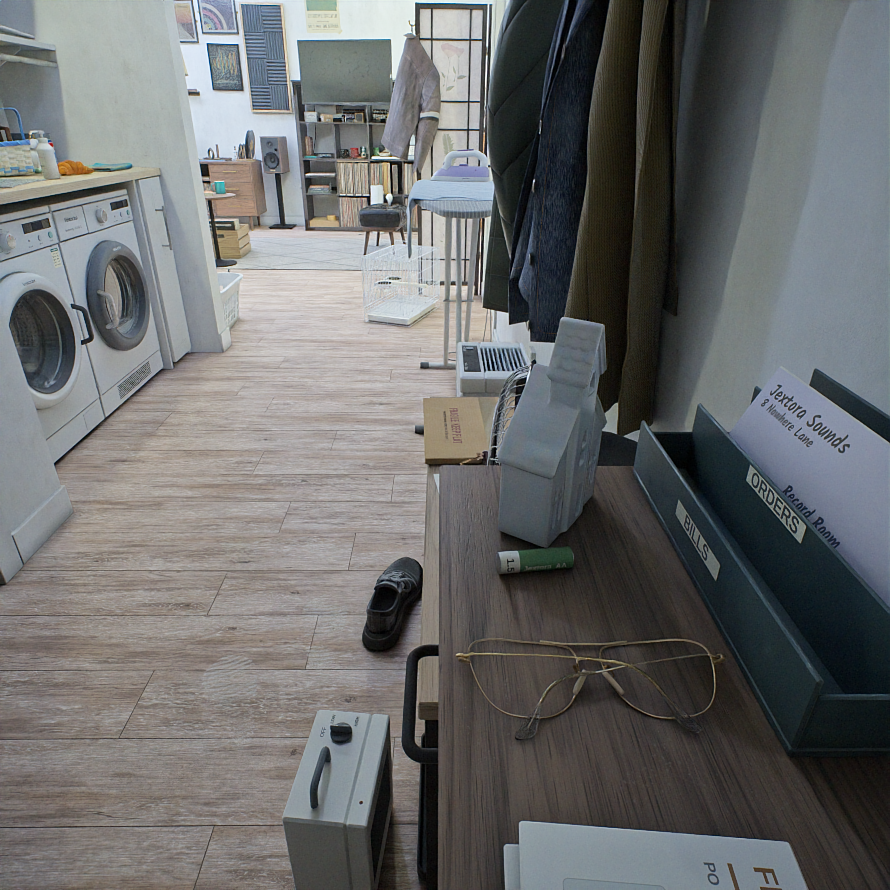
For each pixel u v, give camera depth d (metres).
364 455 2.333
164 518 1.948
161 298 2.966
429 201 2.114
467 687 0.319
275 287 4.662
